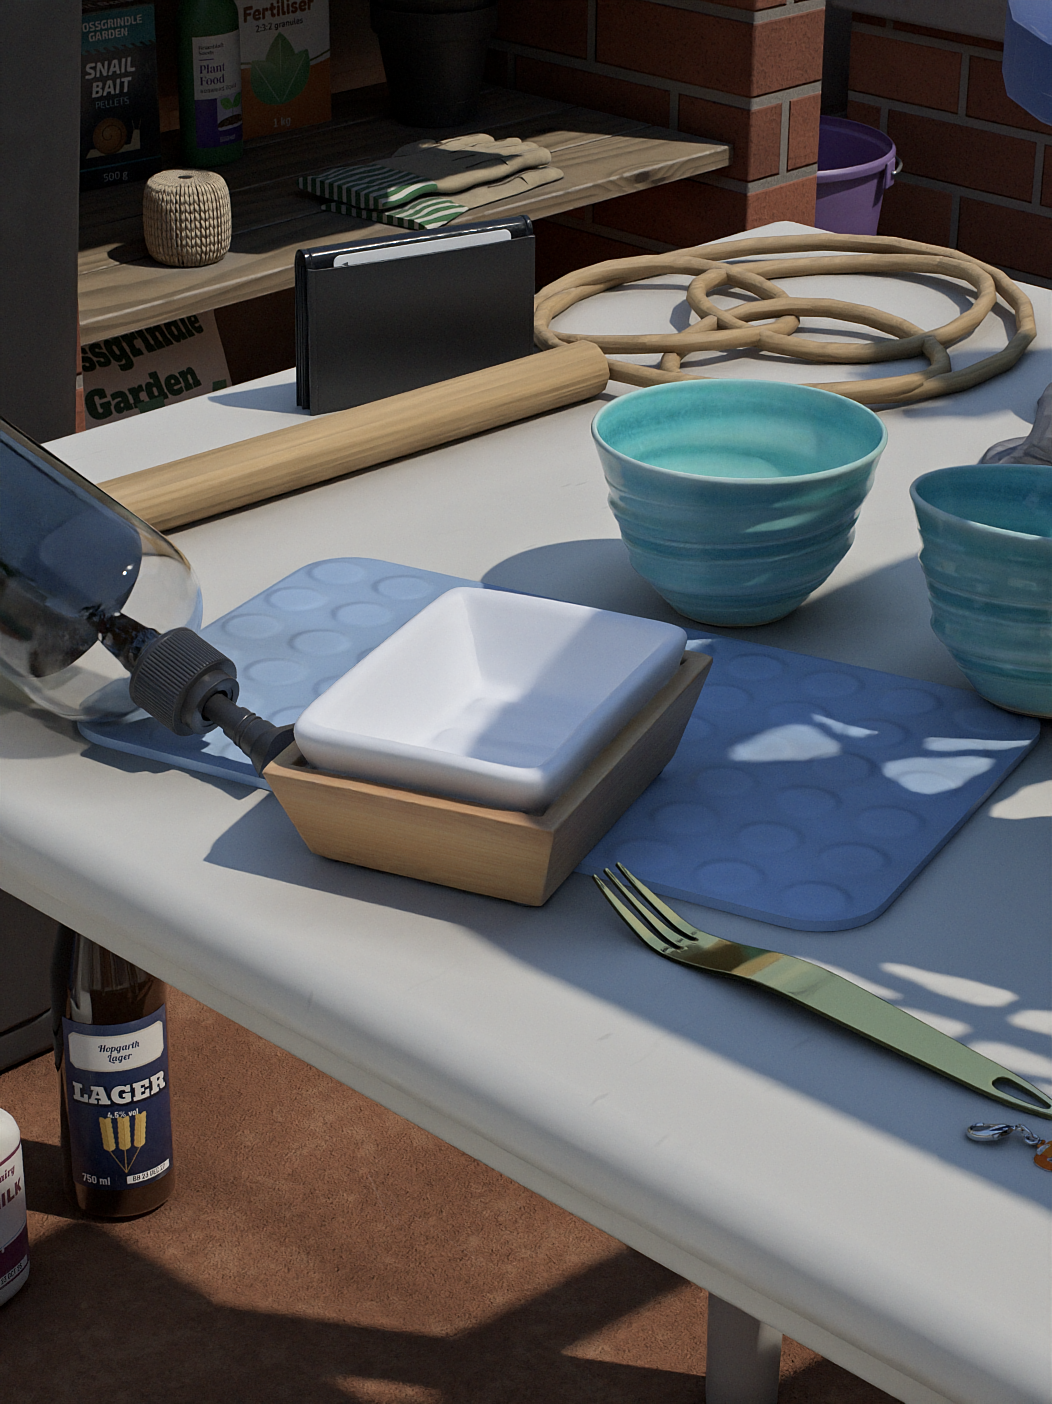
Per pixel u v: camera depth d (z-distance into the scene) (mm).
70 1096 1964
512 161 2856
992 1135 789
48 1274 1947
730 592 1065
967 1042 837
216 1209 2014
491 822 879
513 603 983
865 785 971
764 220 3052
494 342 1326
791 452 1124
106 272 2613
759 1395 1804
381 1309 1916
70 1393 1838
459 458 1248
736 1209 770
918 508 1000
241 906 904
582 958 878
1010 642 987
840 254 1514
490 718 965
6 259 1896
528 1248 1976
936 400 1317
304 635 1076
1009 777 986
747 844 934
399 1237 1986
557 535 1173
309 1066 2175
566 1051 831
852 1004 843
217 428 1279
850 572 1141
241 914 900
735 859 925
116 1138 1967
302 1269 1954
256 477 1185
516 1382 1850
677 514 1051
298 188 2857
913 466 1244
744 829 943
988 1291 733
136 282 2587
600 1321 1906
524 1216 2009
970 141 3610
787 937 889
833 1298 749
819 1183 775
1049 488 1059
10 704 1031
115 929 936
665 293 1453
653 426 1119
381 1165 2062
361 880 919
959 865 931
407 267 1289
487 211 2792
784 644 1080
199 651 974
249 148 2989
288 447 1197
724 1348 1789
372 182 2787
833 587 1128
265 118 3020
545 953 880
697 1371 1861
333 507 1198
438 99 3041
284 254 2664
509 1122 820
